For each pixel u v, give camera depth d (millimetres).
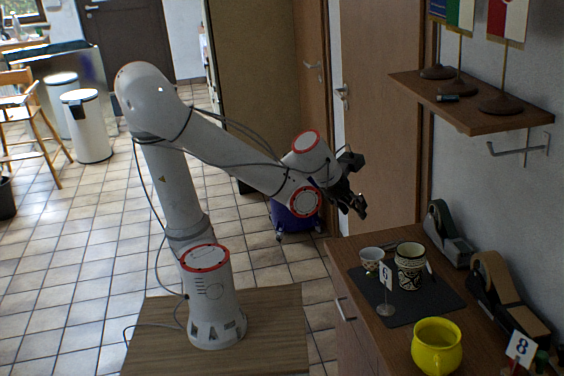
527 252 1289
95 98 4627
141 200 4027
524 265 1310
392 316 1355
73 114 4525
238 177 1171
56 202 4122
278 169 1198
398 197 2022
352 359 1663
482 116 1132
